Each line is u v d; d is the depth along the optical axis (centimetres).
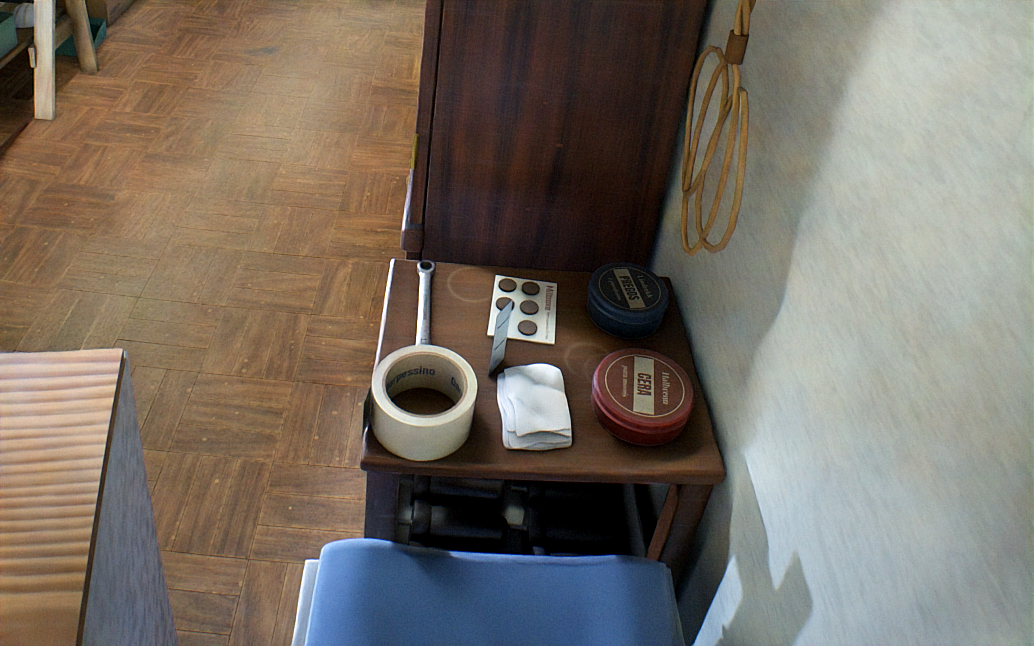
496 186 106.0
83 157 237.2
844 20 64.7
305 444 158.8
